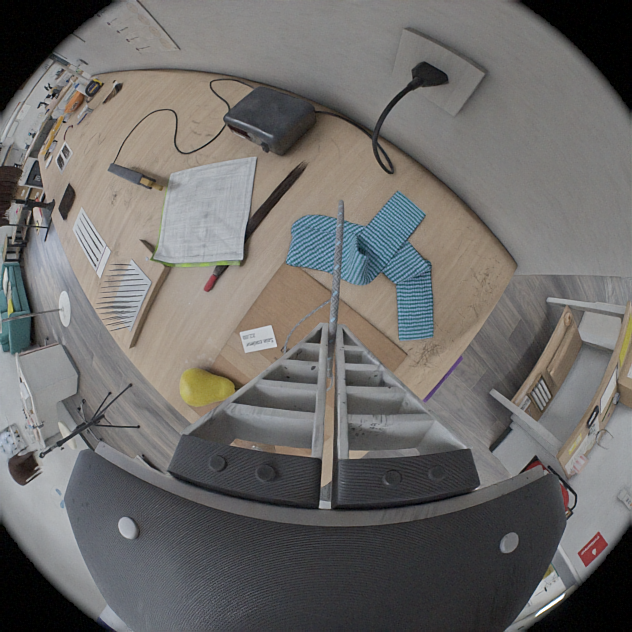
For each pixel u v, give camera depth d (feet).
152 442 5.028
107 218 1.229
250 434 0.227
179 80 1.020
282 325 1.211
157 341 1.304
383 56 0.461
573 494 1.166
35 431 2.796
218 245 1.177
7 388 2.674
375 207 1.109
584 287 3.479
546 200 0.534
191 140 1.114
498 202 0.828
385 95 0.704
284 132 0.902
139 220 1.211
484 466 4.376
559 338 3.061
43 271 4.839
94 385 5.039
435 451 0.200
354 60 0.556
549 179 0.439
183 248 1.202
